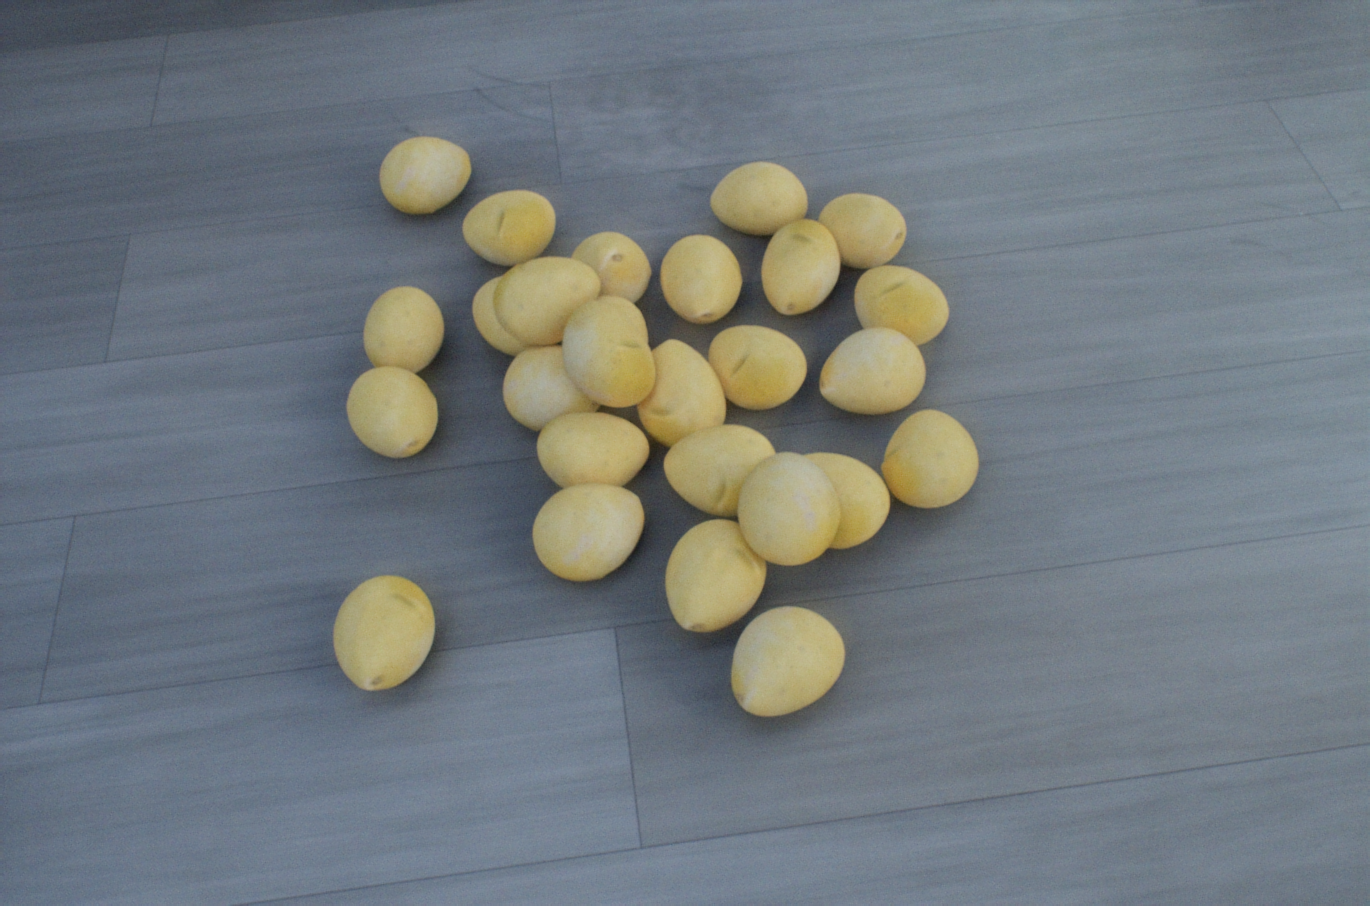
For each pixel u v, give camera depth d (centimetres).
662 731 93.0
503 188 131.3
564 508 97.5
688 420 104.6
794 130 135.0
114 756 93.7
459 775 91.6
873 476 98.6
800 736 92.2
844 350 107.0
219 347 119.1
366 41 148.6
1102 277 119.5
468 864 87.5
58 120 141.8
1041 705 92.9
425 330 111.2
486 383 114.8
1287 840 85.9
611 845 87.9
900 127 134.5
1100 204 125.8
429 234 127.5
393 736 93.7
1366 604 96.8
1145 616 97.0
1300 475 104.5
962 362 113.8
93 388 116.6
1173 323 115.5
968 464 99.2
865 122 135.3
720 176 131.0
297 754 93.2
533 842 88.2
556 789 90.6
